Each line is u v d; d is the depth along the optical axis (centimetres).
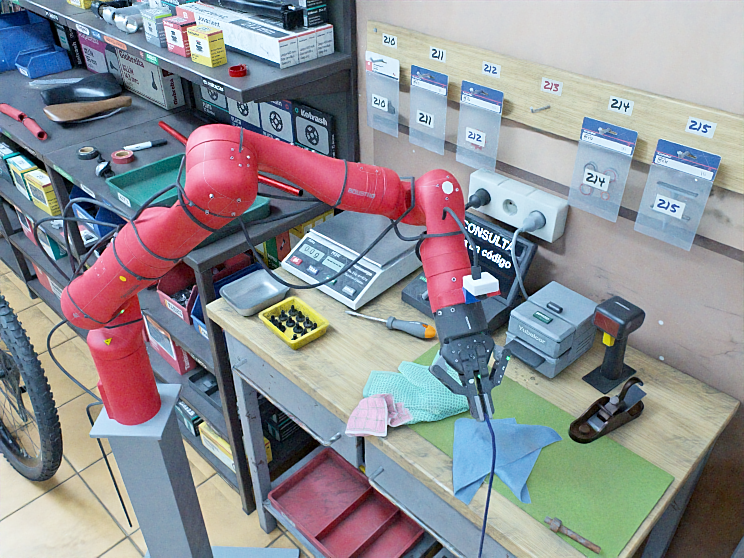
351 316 149.1
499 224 152.8
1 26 268.2
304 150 90.6
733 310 121.8
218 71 151.1
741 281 118.3
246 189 83.5
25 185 244.9
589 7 116.3
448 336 95.2
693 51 107.5
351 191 91.5
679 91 111.7
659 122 114.2
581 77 120.9
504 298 143.9
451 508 115.8
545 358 130.3
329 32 158.3
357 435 123.6
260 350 141.5
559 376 133.5
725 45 103.9
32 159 278.5
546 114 129.1
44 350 273.9
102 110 220.0
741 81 104.5
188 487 149.1
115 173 188.7
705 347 129.1
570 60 123.0
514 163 142.2
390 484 128.3
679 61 109.6
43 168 270.6
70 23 186.9
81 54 260.8
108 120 219.4
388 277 153.9
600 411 122.3
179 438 142.0
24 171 242.5
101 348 116.4
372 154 173.8
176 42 158.9
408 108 157.4
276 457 216.5
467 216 149.5
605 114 120.5
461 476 112.6
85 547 202.4
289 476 197.2
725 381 129.3
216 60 153.2
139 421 127.7
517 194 139.4
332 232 162.2
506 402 127.3
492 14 130.4
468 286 86.7
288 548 201.4
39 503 215.1
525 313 131.6
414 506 125.2
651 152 117.5
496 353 98.0
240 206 85.8
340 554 181.4
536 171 139.1
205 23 165.8
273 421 216.4
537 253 148.5
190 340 184.9
